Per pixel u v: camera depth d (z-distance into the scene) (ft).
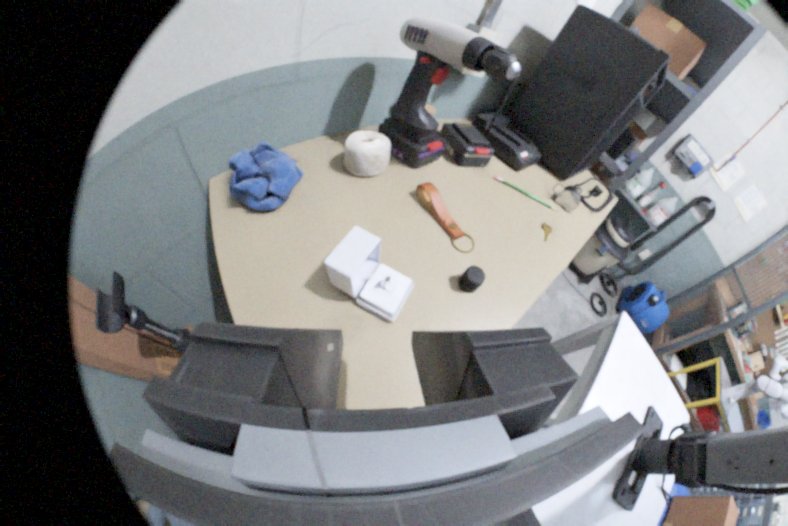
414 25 0.587
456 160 1.310
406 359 0.712
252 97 0.529
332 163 0.969
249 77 0.438
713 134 2.839
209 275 0.960
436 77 0.806
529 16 0.996
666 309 5.015
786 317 2.486
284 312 0.603
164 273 0.586
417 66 0.767
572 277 5.968
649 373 1.143
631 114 1.452
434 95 1.363
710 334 3.294
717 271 4.236
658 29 0.995
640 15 0.995
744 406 3.064
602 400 0.909
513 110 1.689
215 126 0.469
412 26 0.584
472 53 0.625
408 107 0.956
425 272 0.895
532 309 4.873
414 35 0.617
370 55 0.793
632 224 5.725
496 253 1.093
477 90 1.565
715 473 0.346
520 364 0.167
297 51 0.511
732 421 2.312
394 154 1.139
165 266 0.579
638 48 0.772
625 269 5.329
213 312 1.154
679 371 3.982
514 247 1.164
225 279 0.533
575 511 0.590
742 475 0.230
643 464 0.726
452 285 0.915
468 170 1.352
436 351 0.262
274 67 0.496
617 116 1.198
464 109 1.699
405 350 0.725
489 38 0.976
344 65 0.752
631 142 2.133
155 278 0.526
